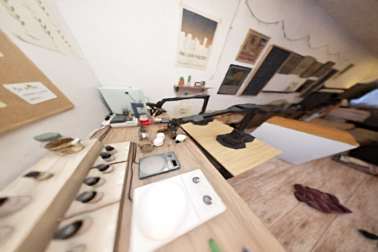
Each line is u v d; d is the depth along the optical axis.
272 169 1.192
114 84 0.980
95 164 0.364
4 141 0.250
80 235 0.198
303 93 2.430
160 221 0.218
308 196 0.874
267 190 0.939
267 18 0.944
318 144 1.032
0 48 0.274
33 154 0.302
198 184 0.318
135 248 0.183
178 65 1.027
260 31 1.017
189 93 1.362
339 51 1.653
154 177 0.364
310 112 2.988
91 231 0.204
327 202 0.828
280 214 0.763
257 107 0.384
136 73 0.965
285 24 1.039
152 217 0.224
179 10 0.726
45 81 0.382
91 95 0.717
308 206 0.830
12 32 0.320
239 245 0.220
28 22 0.378
